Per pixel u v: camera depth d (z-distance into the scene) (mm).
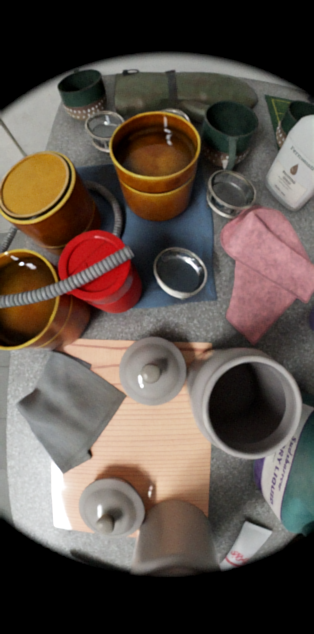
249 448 212
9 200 283
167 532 250
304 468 210
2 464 1155
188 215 392
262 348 358
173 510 294
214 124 386
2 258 272
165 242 385
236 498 323
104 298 250
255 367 321
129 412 343
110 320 367
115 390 347
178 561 203
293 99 442
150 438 337
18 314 285
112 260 239
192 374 276
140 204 341
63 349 359
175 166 315
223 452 334
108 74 458
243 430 283
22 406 318
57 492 324
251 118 347
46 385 344
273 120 425
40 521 317
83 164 412
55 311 253
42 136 642
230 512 319
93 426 338
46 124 598
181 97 386
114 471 330
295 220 391
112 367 354
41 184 284
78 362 353
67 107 388
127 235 387
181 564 200
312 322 348
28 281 292
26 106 519
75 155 416
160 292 371
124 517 277
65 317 279
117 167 288
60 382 343
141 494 324
